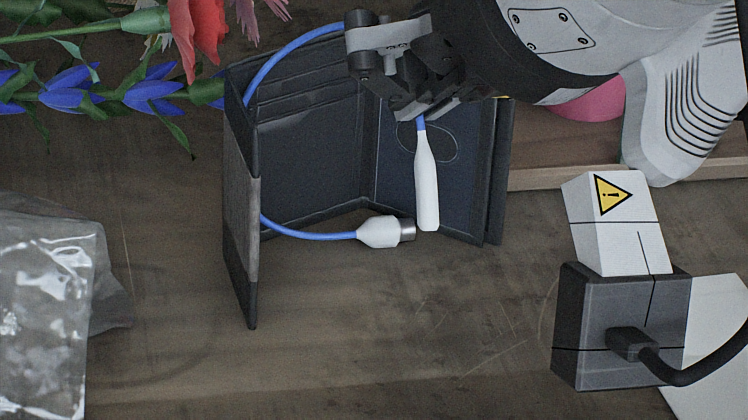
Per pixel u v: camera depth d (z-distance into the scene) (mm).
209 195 990
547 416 845
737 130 1048
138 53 1121
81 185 993
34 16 988
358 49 735
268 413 838
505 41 678
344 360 874
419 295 921
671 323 661
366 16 738
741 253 967
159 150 1027
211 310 902
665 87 667
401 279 932
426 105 811
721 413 850
